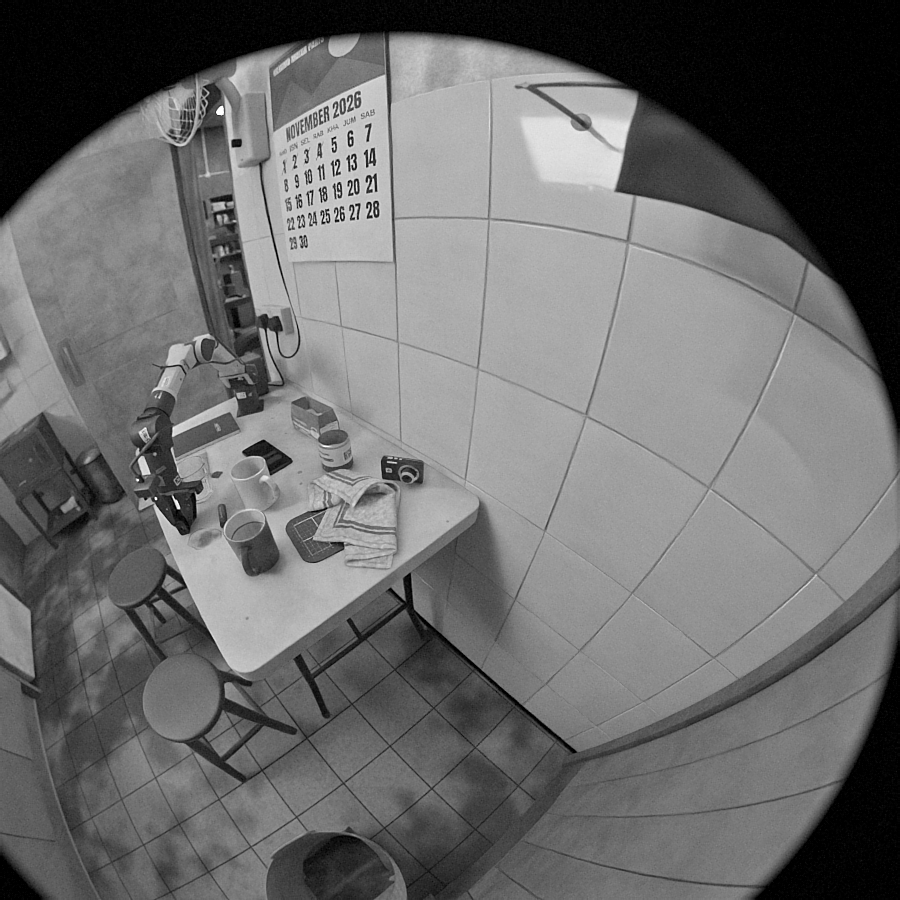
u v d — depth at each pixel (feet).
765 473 0.897
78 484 6.102
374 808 2.980
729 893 0.351
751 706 1.007
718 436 1.010
